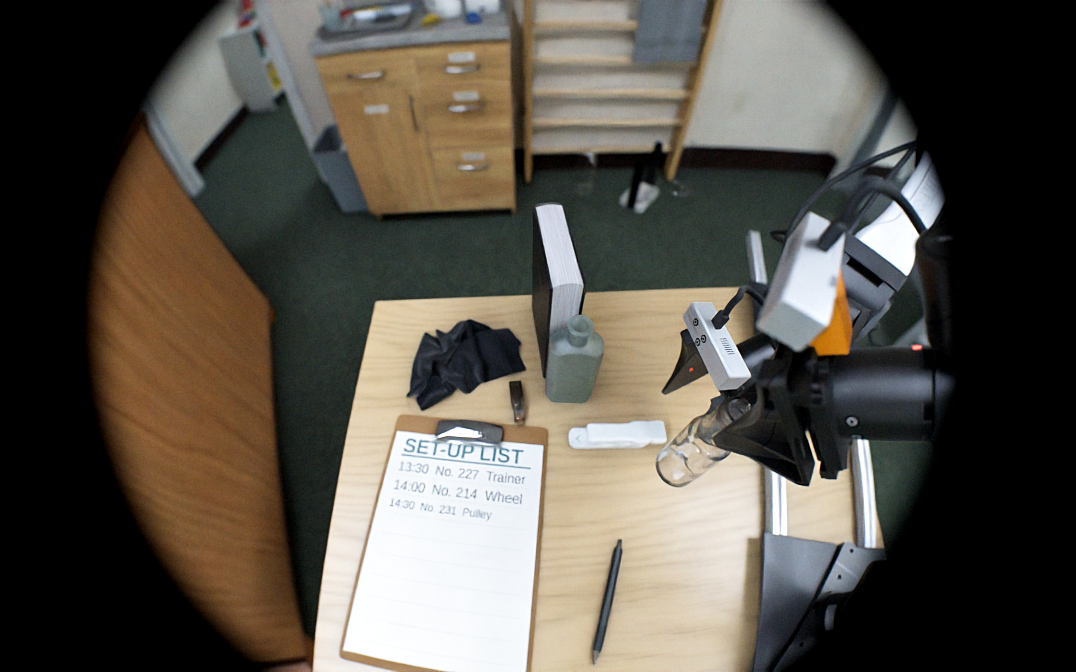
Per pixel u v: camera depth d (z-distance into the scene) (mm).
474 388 597
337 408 1385
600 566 453
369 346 647
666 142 2130
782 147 2146
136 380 680
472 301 702
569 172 2238
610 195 2105
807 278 177
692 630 405
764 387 216
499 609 423
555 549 466
